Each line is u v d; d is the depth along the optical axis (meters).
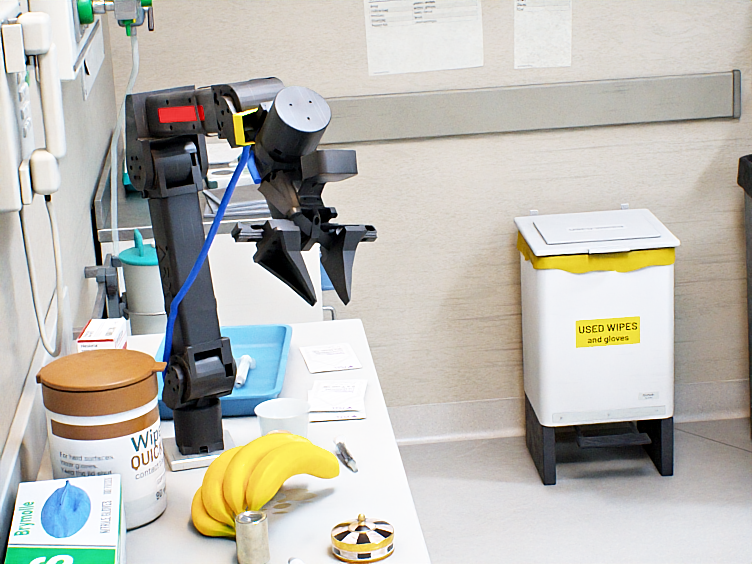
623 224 4.194
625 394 4.159
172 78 4.226
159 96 1.978
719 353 4.570
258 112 1.777
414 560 1.809
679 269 4.493
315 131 1.729
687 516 4.005
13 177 1.954
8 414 2.014
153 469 1.923
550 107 4.314
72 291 2.851
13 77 1.980
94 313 2.802
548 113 4.318
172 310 2.031
